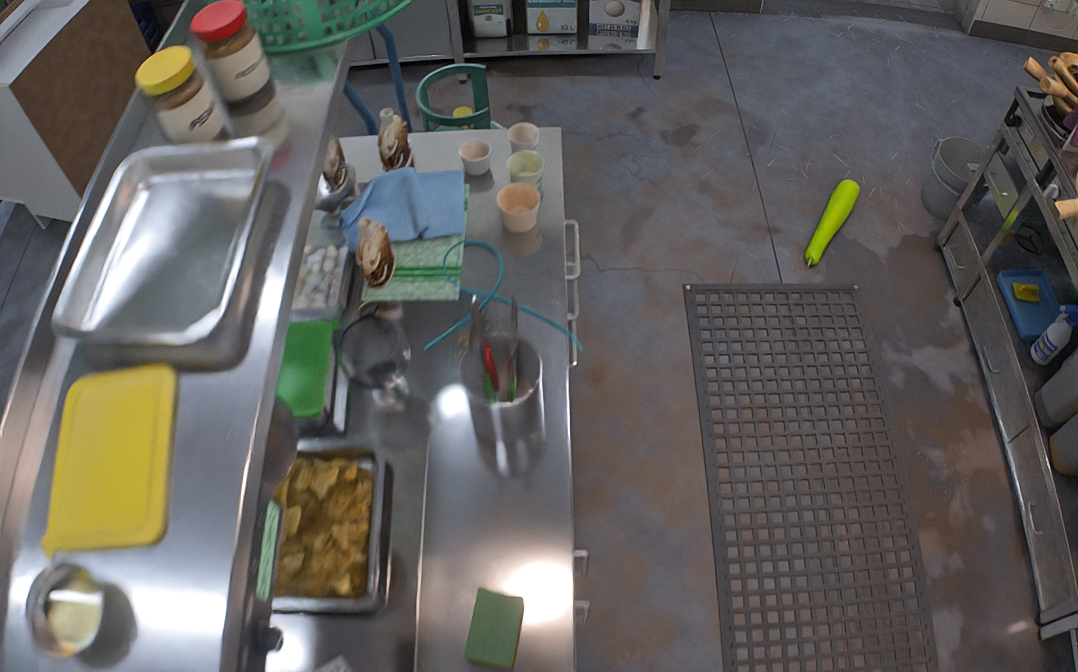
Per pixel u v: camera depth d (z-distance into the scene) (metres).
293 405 1.074
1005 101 2.732
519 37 2.725
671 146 2.590
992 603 1.718
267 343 0.640
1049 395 1.685
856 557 1.820
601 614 1.789
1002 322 1.914
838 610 1.753
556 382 1.159
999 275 1.952
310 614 0.982
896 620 1.725
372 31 2.580
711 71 2.808
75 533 0.542
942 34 2.975
